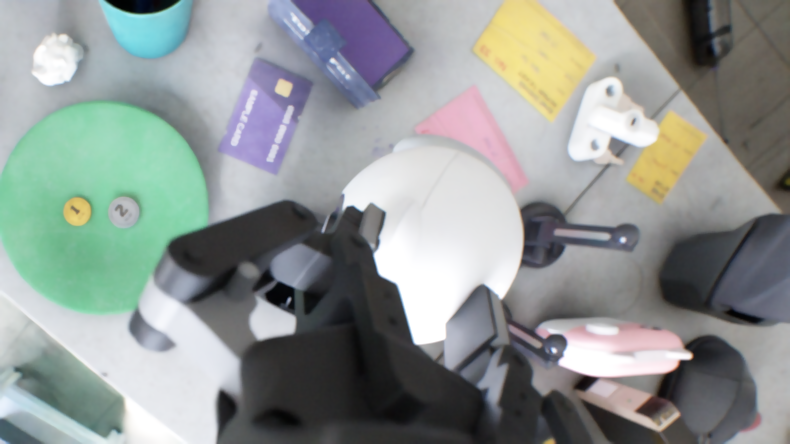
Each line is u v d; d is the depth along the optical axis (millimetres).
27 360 1349
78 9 367
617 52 382
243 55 378
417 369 88
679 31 1203
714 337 435
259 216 118
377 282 110
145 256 405
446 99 388
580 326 379
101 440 1272
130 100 384
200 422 441
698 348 433
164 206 398
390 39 368
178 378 432
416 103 389
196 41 375
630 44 381
